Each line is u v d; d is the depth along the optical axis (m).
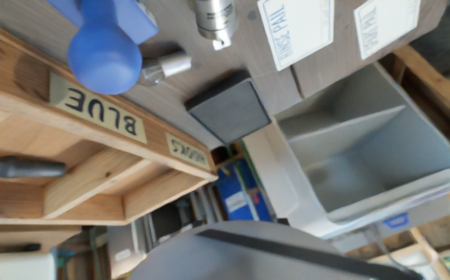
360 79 1.085
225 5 0.147
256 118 0.309
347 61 0.292
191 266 0.056
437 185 0.756
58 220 0.280
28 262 0.342
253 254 0.057
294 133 1.244
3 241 0.329
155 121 0.255
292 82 0.291
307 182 0.724
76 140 0.237
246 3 0.183
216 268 0.053
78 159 0.264
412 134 0.919
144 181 0.366
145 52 0.190
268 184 1.035
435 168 0.870
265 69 0.255
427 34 1.421
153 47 0.189
